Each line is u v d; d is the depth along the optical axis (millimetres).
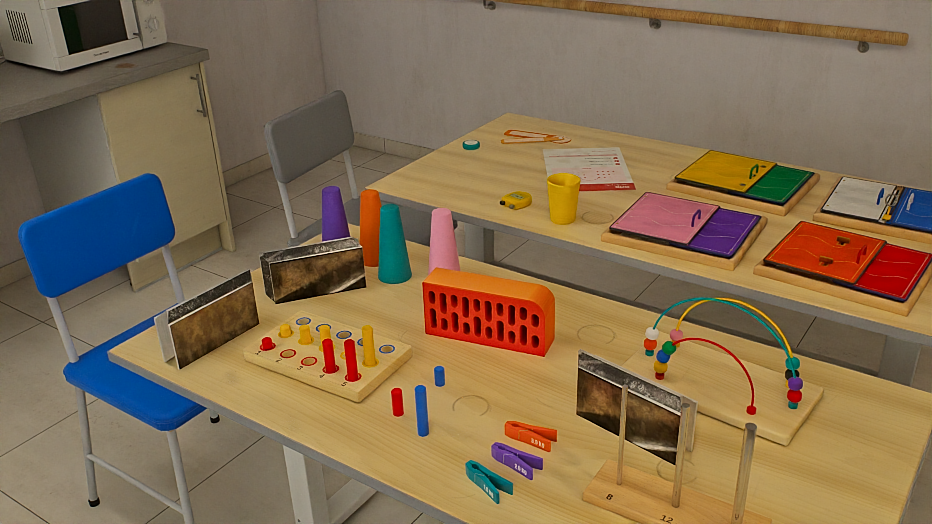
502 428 1504
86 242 2194
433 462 1433
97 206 2207
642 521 1294
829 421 1493
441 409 1555
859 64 3224
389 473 1413
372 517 2356
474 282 1709
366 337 1605
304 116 2783
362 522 2341
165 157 3360
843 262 1796
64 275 2156
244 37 4280
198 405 2081
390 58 4482
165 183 3389
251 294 1788
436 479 1397
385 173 4501
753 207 2099
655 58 3667
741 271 1838
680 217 2007
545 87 4028
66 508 2423
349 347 1563
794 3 3267
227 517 2373
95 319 3311
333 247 1894
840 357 2941
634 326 1775
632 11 3551
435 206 2182
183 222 3507
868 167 3355
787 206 2069
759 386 1549
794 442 1448
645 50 3677
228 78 4260
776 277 1796
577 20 3800
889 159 3299
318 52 4720
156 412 2040
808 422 1492
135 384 2140
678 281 3426
